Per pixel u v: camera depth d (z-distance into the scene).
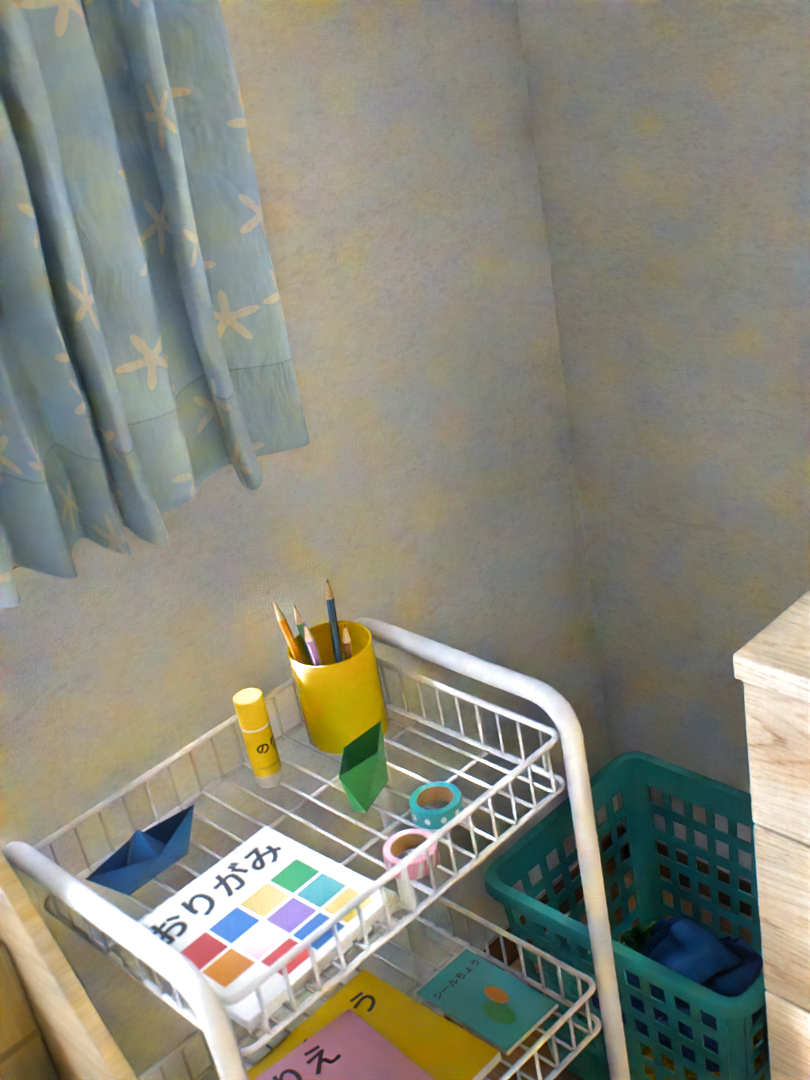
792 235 1.418
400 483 1.574
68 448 1.133
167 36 1.112
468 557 1.687
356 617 1.572
